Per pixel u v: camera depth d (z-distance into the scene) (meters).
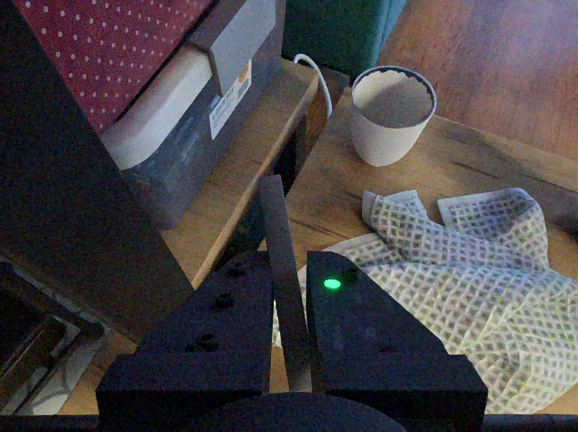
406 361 0.098
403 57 1.827
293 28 1.521
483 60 1.819
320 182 0.466
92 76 0.250
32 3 0.200
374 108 0.462
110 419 0.090
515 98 1.719
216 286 0.143
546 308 0.362
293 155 0.640
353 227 0.441
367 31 1.408
